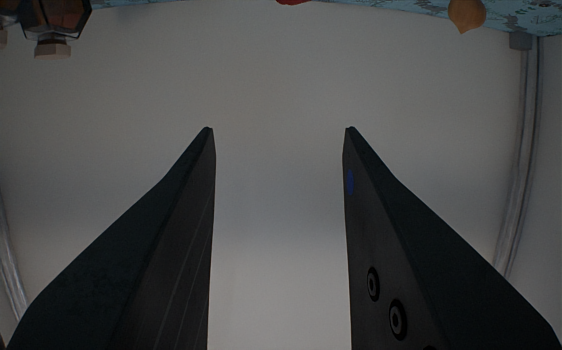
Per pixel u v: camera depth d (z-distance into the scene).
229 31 0.533
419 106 0.571
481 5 0.377
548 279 0.494
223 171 0.587
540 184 0.546
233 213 0.605
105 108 0.553
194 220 0.076
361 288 0.077
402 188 0.066
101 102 0.550
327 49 0.545
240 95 0.558
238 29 0.533
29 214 0.594
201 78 0.549
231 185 0.593
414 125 0.579
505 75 0.560
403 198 0.064
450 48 0.547
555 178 0.501
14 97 0.537
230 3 0.522
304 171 0.591
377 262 0.066
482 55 0.551
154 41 0.531
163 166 0.581
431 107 0.572
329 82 0.558
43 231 0.603
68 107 0.549
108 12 0.514
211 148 0.092
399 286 0.053
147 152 0.574
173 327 0.060
